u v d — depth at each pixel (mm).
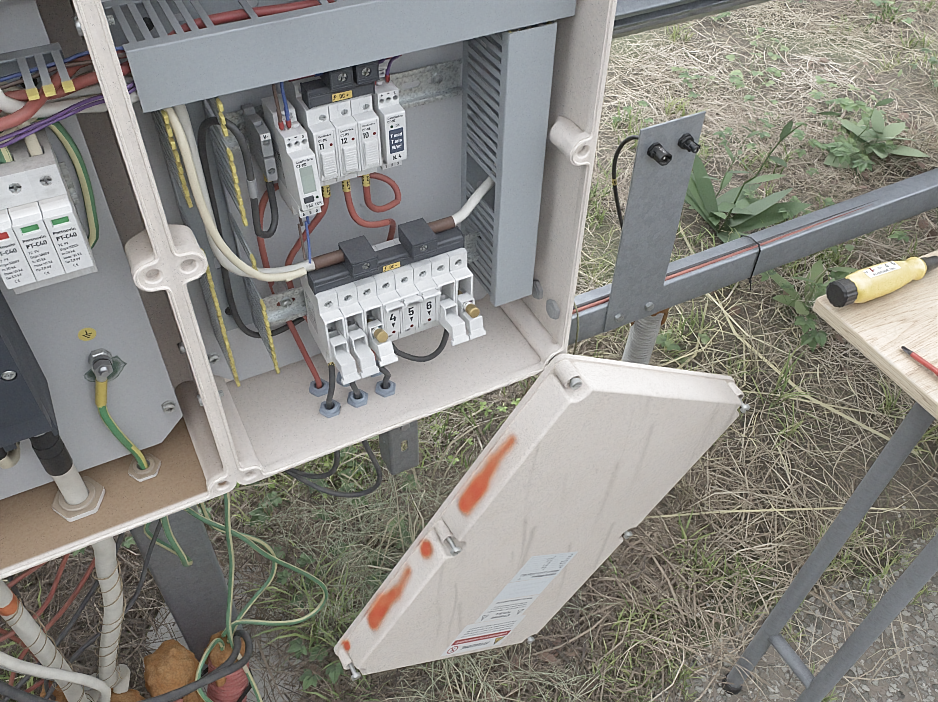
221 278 782
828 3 3450
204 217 623
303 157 635
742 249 1365
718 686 1535
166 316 797
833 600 1636
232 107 678
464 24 632
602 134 2788
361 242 733
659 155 1065
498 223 789
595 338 2102
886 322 973
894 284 982
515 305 947
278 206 761
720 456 1874
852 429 1951
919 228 2471
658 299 1316
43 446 693
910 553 1598
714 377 1092
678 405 1009
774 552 1727
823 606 1646
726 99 2924
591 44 675
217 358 840
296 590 1627
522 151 742
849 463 1884
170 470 811
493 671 1497
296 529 1699
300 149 643
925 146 2770
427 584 1021
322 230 802
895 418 1924
